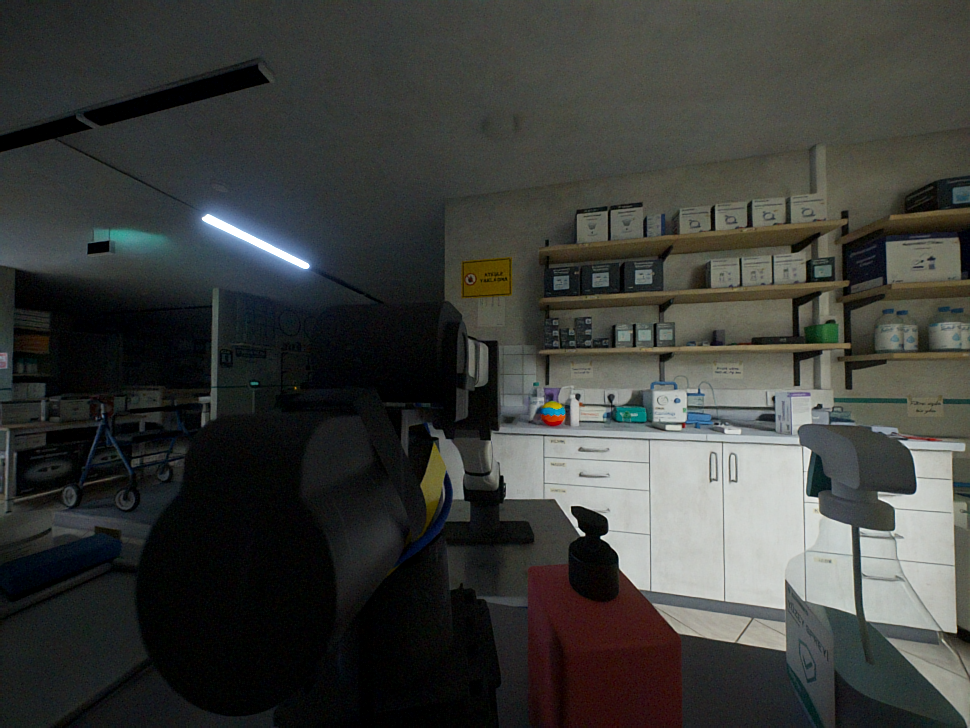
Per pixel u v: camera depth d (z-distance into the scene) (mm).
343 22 1189
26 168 2013
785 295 1769
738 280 1759
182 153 1879
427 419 142
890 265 1550
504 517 695
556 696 178
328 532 71
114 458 3201
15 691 261
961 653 1236
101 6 1138
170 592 74
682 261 1984
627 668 174
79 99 1516
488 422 381
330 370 147
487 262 2265
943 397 1687
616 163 1967
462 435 423
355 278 4214
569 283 1937
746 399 1835
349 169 2023
